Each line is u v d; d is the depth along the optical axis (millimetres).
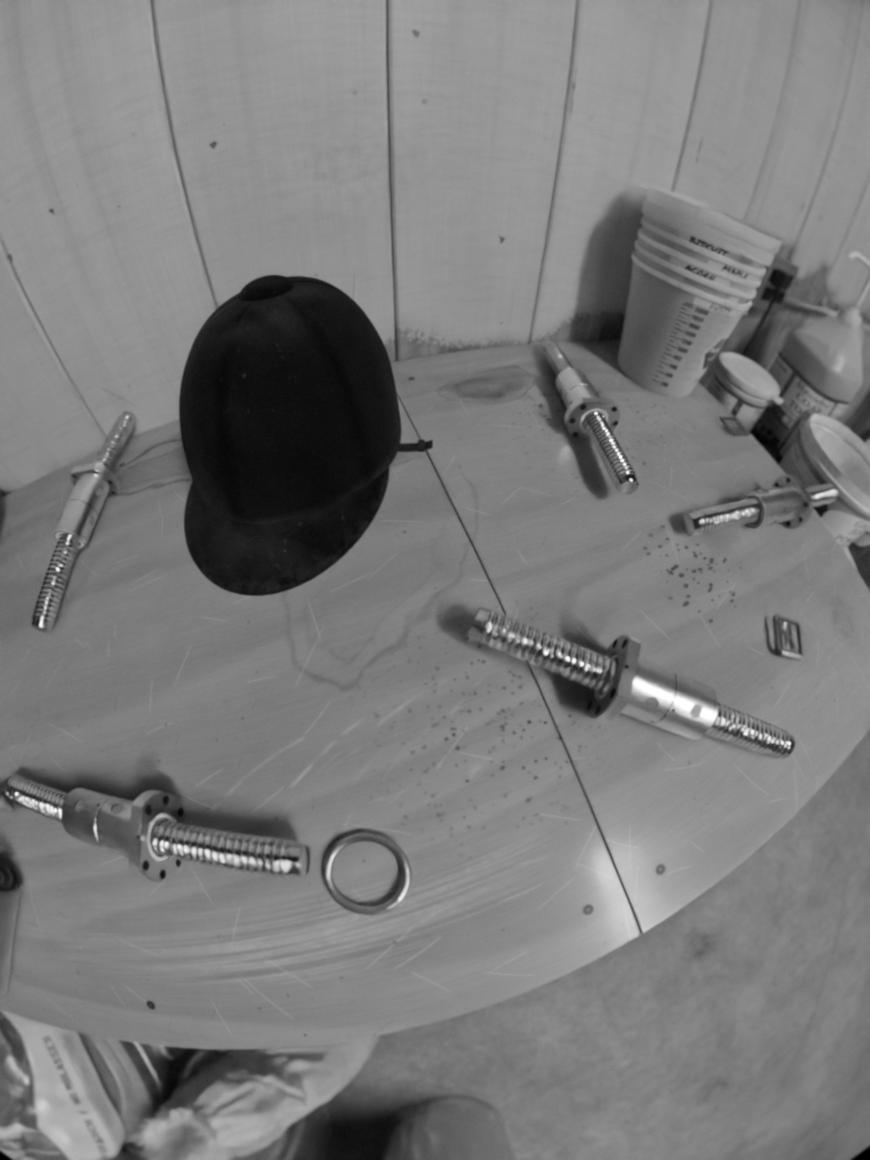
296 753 254
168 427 435
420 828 231
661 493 384
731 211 374
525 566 335
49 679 265
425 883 212
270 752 254
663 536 355
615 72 206
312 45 156
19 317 243
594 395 397
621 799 238
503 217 364
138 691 269
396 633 303
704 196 354
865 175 256
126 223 236
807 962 584
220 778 241
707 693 236
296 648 294
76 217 203
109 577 322
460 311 463
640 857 215
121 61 98
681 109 240
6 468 363
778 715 261
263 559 311
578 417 395
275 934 187
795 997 518
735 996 589
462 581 327
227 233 293
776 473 417
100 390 364
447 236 372
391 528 353
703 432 446
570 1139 369
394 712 272
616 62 194
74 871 185
